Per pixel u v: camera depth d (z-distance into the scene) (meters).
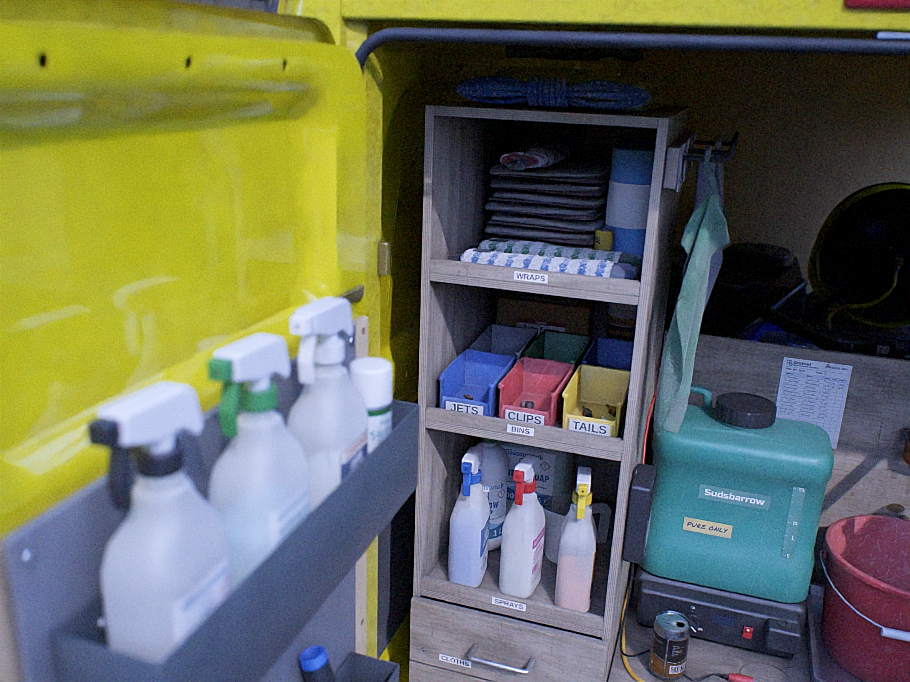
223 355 0.683
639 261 1.443
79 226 0.649
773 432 1.609
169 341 0.776
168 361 0.778
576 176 1.544
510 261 1.405
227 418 0.696
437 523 1.667
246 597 0.673
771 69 3.410
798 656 1.651
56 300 0.637
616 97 1.259
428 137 1.355
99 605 0.644
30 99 0.562
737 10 0.972
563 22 1.038
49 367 0.639
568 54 1.410
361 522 0.888
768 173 3.525
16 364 0.608
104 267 0.681
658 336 1.674
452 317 1.580
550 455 1.798
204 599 0.639
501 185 1.598
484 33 1.067
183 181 0.764
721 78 3.479
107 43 0.610
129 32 0.630
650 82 1.530
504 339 1.814
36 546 0.578
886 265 2.926
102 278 0.681
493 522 1.728
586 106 1.301
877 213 2.927
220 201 0.823
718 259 1.518
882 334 2.964
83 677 0.600
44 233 0.617
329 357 0.847
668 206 1.458
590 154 1.756
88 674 0.597
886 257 2.919
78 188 0.643
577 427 1.455
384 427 0.983
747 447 1.578
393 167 1.523
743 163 3.545
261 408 0.727
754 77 3.438
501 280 1.386
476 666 1.605
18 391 0.613
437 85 1.545
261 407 0.726
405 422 0.978
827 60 3.338
